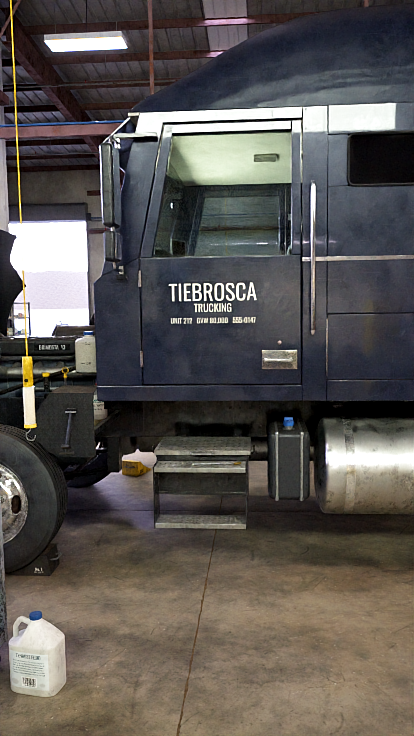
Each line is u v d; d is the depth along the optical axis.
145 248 3.857
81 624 3.559
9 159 23.377
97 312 3.922
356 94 3.674
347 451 3.969
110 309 3.914
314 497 5.812
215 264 3.836
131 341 3.926
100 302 3.914
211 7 13.436
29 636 2.902
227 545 4.689
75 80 17.063
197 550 4.602
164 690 2.940
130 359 3.939
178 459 4.073
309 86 3.694
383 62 3.659
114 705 2.835
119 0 13.197
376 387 3.844
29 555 4.152
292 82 3.702
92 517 5.349
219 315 3.868
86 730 2.671
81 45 9.865
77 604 3.797
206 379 3.917
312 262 3.719
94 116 19.765
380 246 3.752
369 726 2.671
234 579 4.111
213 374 3.910
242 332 3.868
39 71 15.101
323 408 4.621
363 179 3.731
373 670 3.076
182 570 4.261
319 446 4.086
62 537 4.898
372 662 3.144
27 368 2.635
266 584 4.031
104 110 19.199
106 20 13.989
